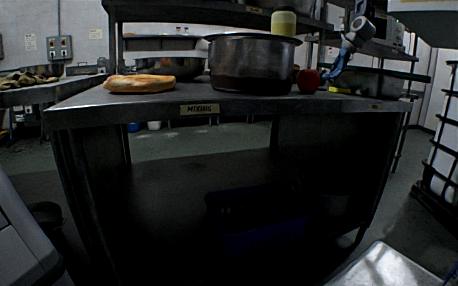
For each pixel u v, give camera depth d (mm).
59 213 868
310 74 665
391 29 1381
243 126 3526
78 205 475
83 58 2939
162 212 1080
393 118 891
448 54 3169
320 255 1085
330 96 673
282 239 864
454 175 1183
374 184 1057
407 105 811
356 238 1130
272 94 606
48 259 277
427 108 3796
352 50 701
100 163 769
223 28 3598
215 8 896
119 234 897
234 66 561
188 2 846
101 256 575
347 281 729
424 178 1472
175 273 735
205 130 3245
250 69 553
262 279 951
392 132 898
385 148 982
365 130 1091
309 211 873
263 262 806
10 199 270
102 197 730
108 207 801
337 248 1126
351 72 855
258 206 1169
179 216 1060
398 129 882
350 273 765
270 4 961
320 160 1460
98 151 756
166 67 926
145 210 1083
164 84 586
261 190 1083
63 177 591
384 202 1543
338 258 1054
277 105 559
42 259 266
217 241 871
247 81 566
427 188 1487
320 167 1212
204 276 733
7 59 2436
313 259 1061
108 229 735
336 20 3461
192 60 969
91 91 653
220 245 825
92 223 506
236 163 1683
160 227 972
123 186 1285
